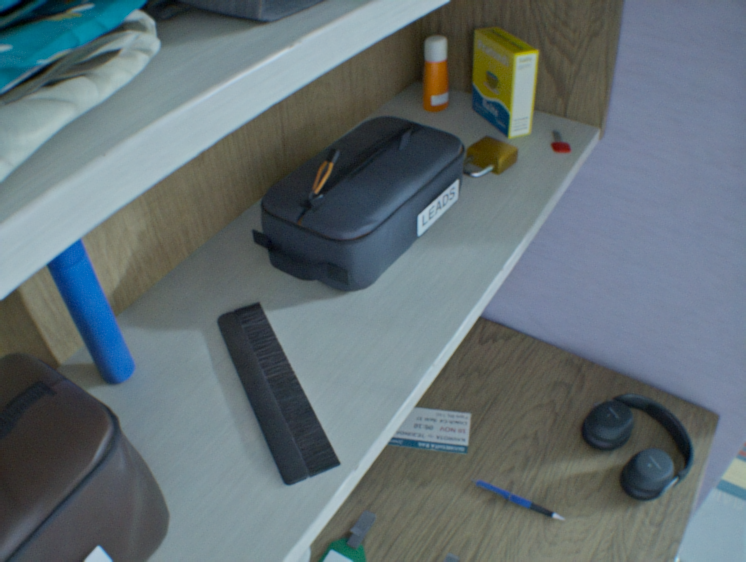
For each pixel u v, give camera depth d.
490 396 0.954
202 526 0.386
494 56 0.662
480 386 0.969
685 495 0.798
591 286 0.906
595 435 0.846
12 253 0.146
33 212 0.147
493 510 0.817
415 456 0.889
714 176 0.683
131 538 0.331
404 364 0.471
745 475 1.557
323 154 0.555
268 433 0.430
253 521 0.387
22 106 0.158
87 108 0.166
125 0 0.156
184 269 0.569
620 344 0.939
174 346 0.500
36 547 0.274
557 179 0.634
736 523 1.463
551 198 0.610
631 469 0.790
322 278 0.506
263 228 0.530
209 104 0.185
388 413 0.440
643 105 0.686
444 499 0.836
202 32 0.224
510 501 0.825
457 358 1.013
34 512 0.272
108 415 0.313
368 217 0.488
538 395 0.947
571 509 0.806
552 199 0.611
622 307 0.894
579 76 0.685
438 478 0.860
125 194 0.171
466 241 0.569
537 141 0.692
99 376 0.483
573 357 0.995
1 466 0.285
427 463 0.879
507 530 0.795
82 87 0.165
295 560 0.380
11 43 0.136
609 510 0.798
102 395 0.468
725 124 0.634
